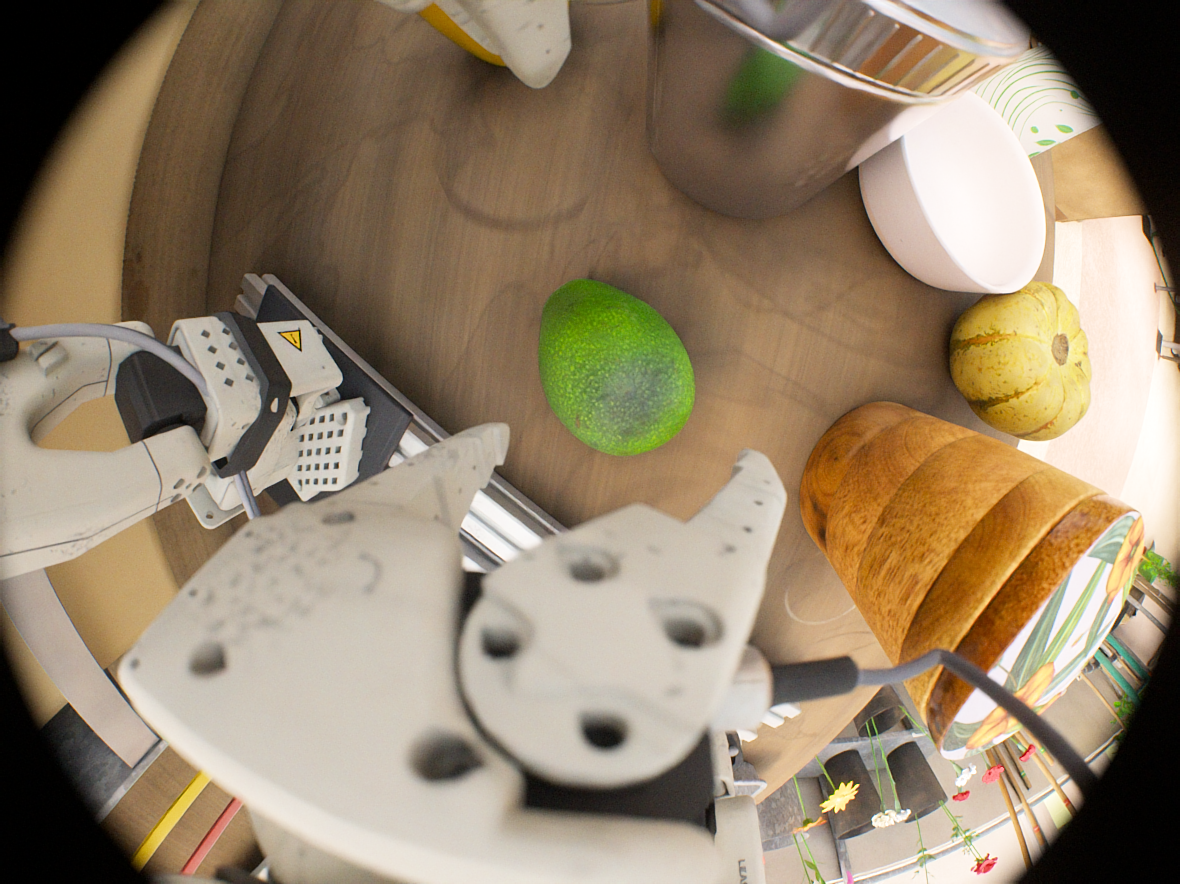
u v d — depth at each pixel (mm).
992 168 96
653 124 132
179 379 85
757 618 247
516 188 183
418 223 195
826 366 189
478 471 94
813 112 64
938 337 169
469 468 87
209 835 143
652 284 191
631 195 177
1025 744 509
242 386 103
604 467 227
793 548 226
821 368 190
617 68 150
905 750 725
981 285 103
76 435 71
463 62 156
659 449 219
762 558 52
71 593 63
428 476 71
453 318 211
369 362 228
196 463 83
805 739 292
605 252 189
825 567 227
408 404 226
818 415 198
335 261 209
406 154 181
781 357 192
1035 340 93
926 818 552
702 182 142
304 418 184
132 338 61
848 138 71
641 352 131
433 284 206
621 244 186
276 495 234
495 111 167
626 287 193
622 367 130
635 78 152
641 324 136
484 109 167
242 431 108
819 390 194
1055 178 406
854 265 168
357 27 144
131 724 68
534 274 198
